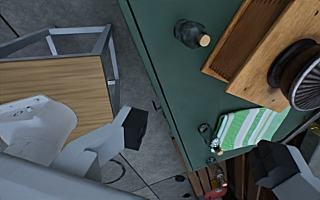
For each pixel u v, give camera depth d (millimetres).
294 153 70
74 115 496
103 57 466
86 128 544
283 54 243
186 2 275
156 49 314
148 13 274
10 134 385
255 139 549
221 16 299
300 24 222
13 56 1018
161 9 274
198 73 364
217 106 437
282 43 235
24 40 640
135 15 273
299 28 225
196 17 292
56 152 387
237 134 517
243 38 279
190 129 474
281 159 67
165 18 284
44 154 348
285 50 241
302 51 220
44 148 356
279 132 570
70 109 484
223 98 423
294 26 222
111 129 70
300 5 206
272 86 281
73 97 466
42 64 397
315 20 222
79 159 56
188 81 372
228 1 285
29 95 439
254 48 253
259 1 267
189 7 280
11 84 413
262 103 305
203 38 218
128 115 79
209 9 288
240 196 1517
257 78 266
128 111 81
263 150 75
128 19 277
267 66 255
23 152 323
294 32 228
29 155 324
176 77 360
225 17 301
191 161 580
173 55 327
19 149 326
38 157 333
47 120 407
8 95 428
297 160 67
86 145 61
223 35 314
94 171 60
